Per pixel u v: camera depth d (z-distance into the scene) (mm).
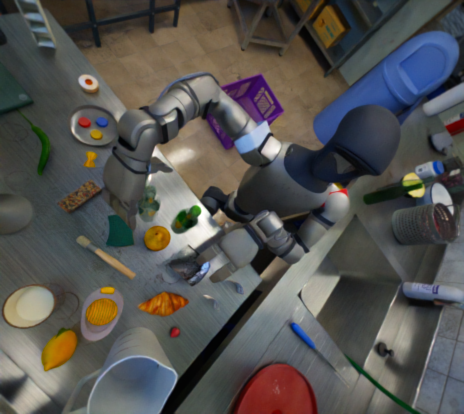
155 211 610
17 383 409
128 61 1576
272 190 535
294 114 2192
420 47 1428
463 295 785
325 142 2243
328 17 2216
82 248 522
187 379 1144
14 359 438
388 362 821
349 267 1177
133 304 543
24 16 500
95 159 573
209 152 1701
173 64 1727
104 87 621
